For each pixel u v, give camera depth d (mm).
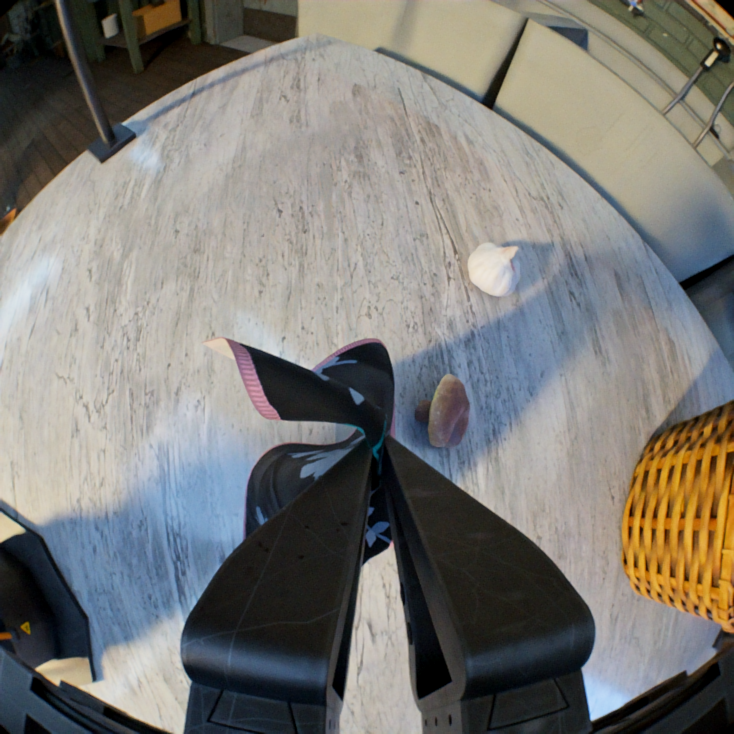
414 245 327
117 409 247
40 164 1057
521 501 278
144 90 1267
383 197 338
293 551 52
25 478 210
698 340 383
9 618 112
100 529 217
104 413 244
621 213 558
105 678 168
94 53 1312
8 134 1093
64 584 188
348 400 94
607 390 322
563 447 297
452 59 523
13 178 1013
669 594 192
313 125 358
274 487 159
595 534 279
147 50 1422
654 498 241
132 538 222
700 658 239
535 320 327
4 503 195
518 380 307
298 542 54
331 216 323
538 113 517
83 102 1213
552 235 366
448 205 349
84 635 174
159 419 252
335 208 326
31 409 228
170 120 338
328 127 360
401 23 494
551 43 359
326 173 338
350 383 136
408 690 218
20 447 216
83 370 249
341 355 163
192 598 218
